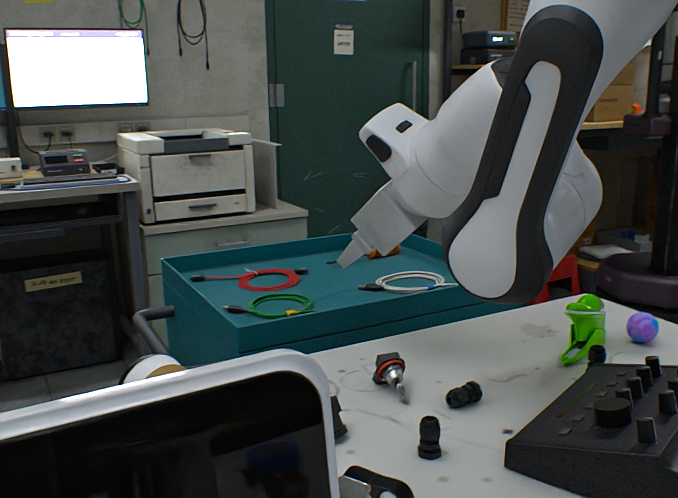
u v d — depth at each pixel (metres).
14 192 2.078
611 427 0.540
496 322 0.888
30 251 2.781
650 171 4.349
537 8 0.489
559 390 0.695
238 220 2.557
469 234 0.573
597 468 0.507
